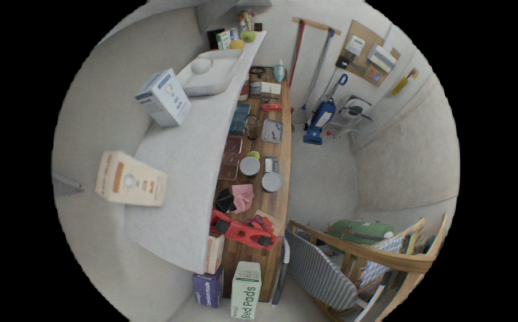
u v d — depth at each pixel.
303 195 1.474
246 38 0.358
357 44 0.387
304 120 1.741
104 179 0.072
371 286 0.178
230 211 0.558
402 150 0.683
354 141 1.580
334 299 0.212
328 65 0.796
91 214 0.066
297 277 0.585
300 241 0.746
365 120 1.273
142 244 0.144
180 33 0.161
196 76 0.281
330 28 0.378
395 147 0.793
